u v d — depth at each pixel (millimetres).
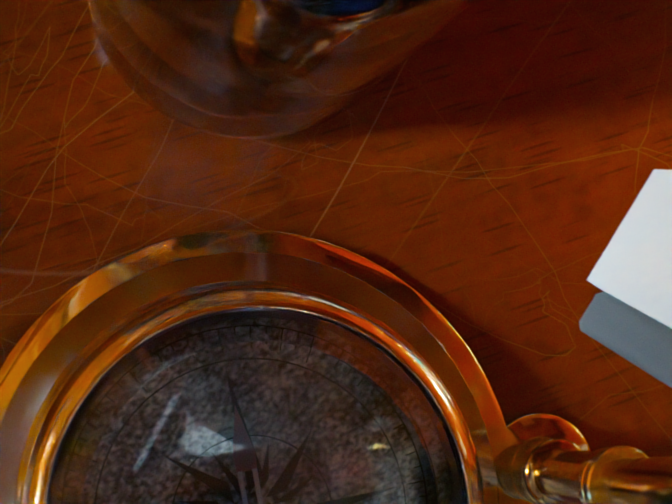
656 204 57
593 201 172
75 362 152
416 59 169
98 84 161
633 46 176
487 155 170
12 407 153
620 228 58
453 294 168
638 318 55
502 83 171
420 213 168
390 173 167
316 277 161
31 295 157
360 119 167
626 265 56
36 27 160
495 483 163
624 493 132
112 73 162
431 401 153
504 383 168
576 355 170
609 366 171
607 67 175
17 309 157
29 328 155
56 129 160
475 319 168
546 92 173
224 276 159
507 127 171
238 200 163
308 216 165
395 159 168
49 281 158
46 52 160
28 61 160
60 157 159
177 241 159
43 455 143
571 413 169
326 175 166
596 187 173
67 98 160
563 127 173
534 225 171
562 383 169
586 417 170
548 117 172
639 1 177
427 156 169
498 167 170
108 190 160
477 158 170
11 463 152
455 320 167
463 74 171
